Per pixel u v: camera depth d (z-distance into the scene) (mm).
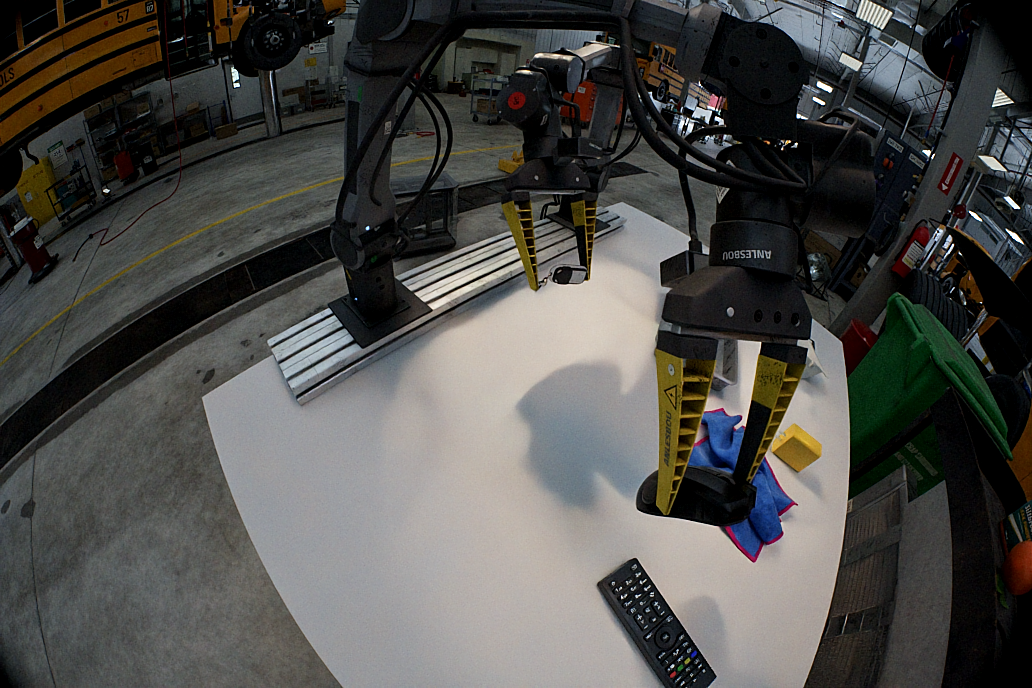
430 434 417
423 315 503
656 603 273
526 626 272
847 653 211
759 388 212
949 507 179
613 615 282
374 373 471
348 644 235
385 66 230
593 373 518
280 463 355
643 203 3256
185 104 4998
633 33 148
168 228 2196
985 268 372
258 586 719
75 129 2721
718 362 566
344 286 1724
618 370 528
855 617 250
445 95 10034
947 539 156
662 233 956
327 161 3403
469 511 355
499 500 367
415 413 435
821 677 219
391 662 231
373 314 475
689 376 184
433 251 2041
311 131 4938
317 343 445
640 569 302
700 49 121
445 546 324
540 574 312
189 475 891
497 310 596
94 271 1676
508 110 343
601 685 228
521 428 438
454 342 531
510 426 438
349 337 460
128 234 2150
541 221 786
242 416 388
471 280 585
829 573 286
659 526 355
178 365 1210
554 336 565
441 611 275
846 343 1392
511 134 5012
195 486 872
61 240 2190
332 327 470
